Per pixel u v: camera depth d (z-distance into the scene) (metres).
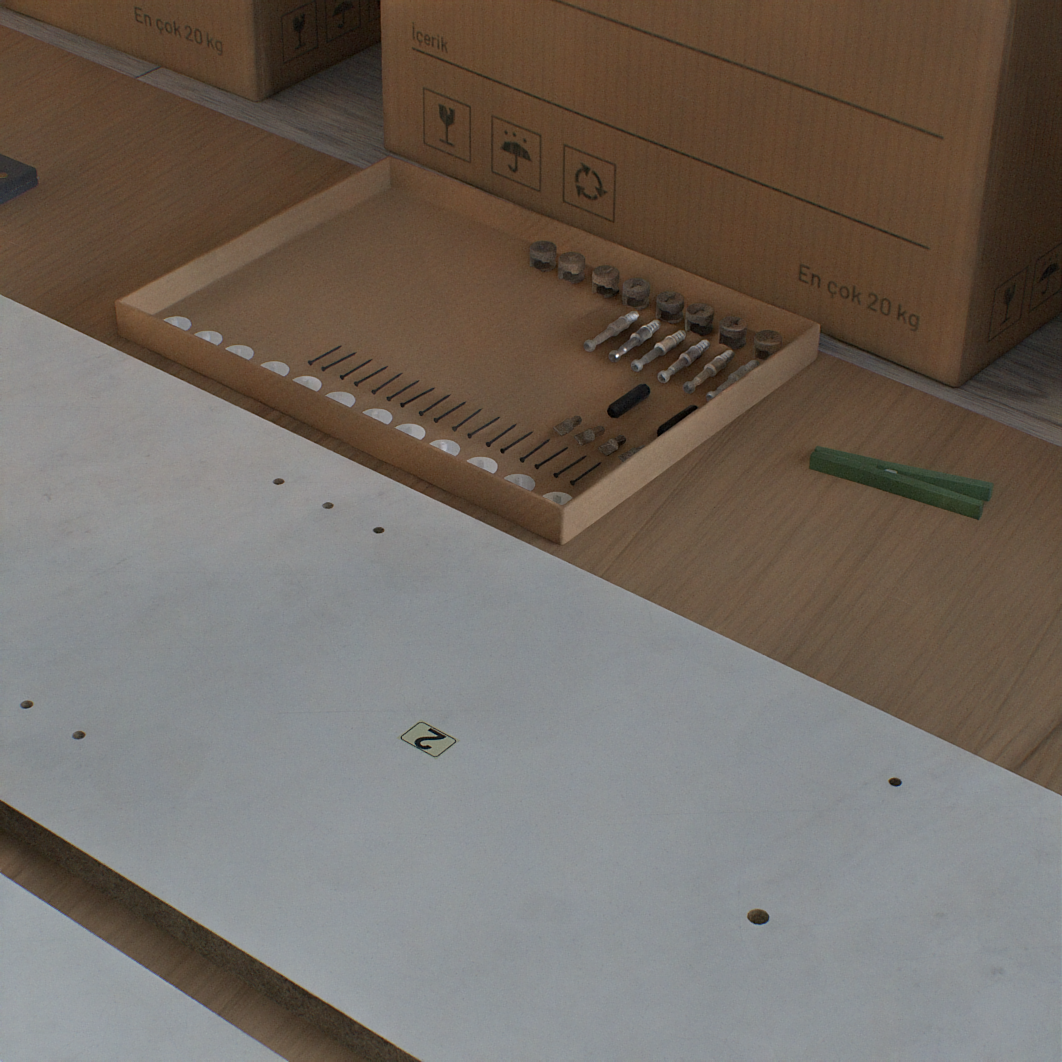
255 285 1.381
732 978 0.932
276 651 1.090
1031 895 0.971
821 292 1.347
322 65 1.622
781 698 1.068
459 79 1.461
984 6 1.197
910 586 1.165
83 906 0.983
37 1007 0.915
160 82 1.610
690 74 1.340
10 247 1.419
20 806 1.005
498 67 1.435
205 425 1.237
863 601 1.154
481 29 1.430
